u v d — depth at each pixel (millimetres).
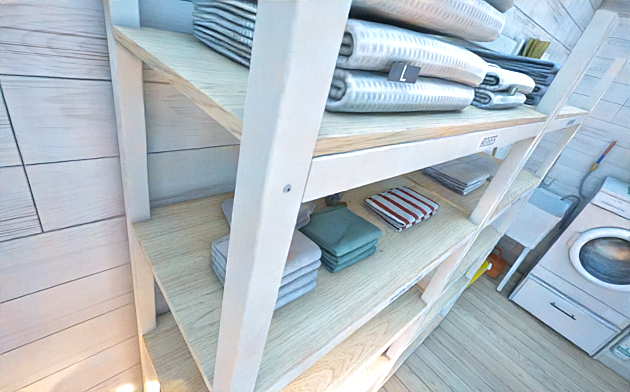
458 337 2106
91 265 626
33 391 694
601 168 2408
